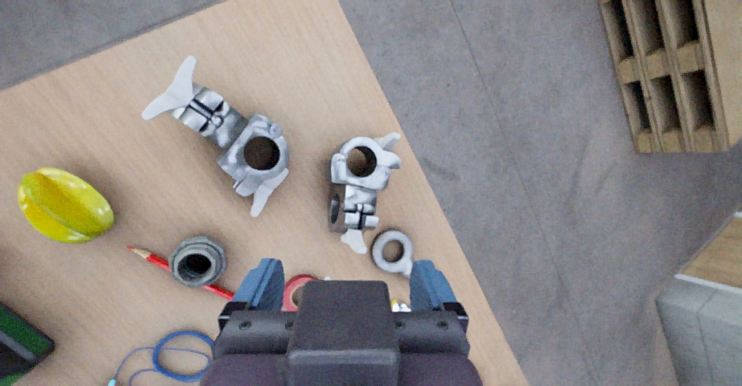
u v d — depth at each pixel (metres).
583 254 2.065
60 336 0.414
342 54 0.505
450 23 1.511
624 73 1.928
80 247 0.411
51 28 0.999
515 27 1.652
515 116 1.722
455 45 1.535
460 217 1.668
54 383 0.418
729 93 1.663
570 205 1.965
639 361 2.459
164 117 0.428
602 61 1.918
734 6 1.585
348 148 0.453
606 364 2.304
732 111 1.695
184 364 0.474
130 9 1.065
